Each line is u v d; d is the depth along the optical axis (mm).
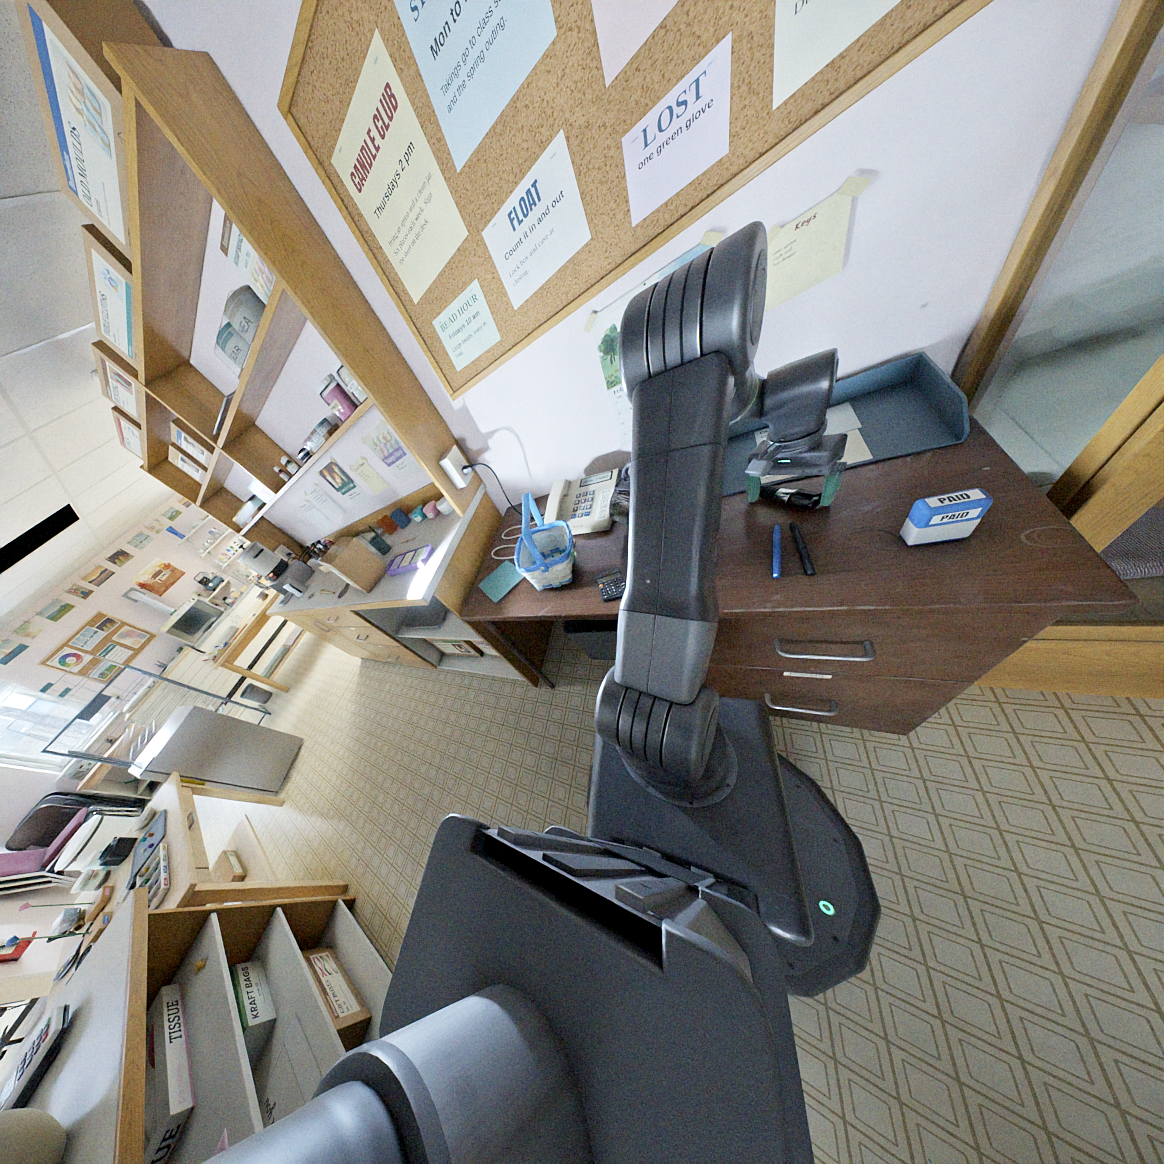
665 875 231
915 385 569
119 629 3953
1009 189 427
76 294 1186
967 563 397
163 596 4292
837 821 613
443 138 550
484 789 1333
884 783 744
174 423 1307
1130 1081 461
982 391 554
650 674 338
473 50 472
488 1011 93
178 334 1041
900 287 521
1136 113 348
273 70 562
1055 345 508
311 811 1912
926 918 620
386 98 536
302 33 509
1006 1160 476
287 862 1771
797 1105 152
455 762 1503
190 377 1217
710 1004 85
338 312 749
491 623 1046
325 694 2731
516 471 1109
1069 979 521
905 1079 548
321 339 954
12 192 843
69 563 3348
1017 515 396
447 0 447
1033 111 384
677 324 241
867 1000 607
